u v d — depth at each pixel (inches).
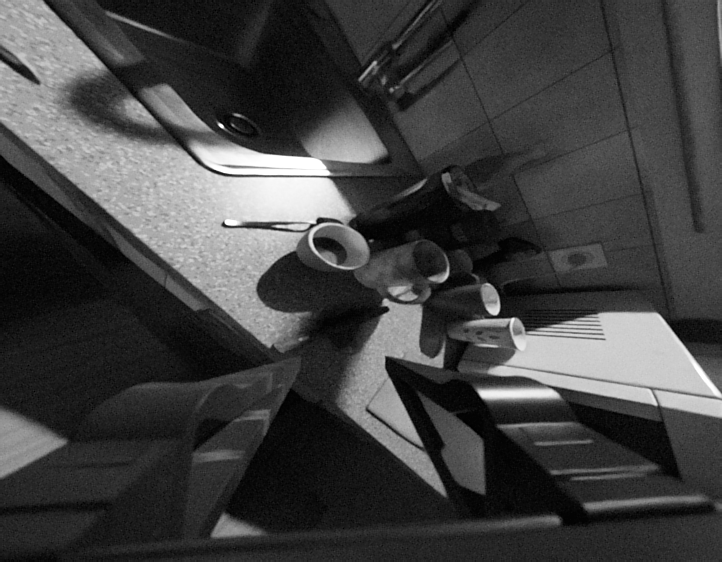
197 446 2.48
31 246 9.30
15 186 25.84
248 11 14.48
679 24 10.05
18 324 8.65
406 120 18.56
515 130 15.57
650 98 12.16
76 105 5.87
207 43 15.56
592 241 17.65
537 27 12.30
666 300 17.80
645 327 12.84
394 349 11.93
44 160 5.31
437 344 14.94
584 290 20.50
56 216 27.36
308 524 13.71
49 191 21.36
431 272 10.91
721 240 14.34
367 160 18.10
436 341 14.95
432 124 17.82
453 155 18.54
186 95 14.18
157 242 6.30
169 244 6.48
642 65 11.63
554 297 19.39
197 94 14.67
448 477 2.28
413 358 12.74
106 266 29.18
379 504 21.29
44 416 8.54
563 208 17.17
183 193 7.04
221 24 14.80
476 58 14.22
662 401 8.89
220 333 14.84
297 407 39.38
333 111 16.81
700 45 10.12
